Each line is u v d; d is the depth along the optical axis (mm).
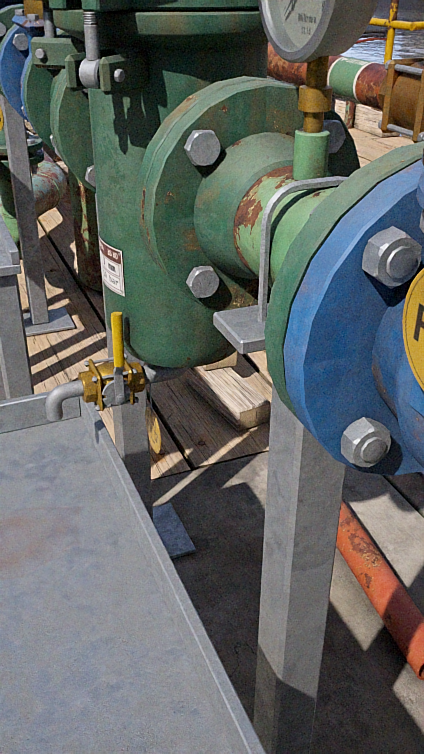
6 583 727
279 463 579
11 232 2112
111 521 808
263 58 657
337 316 346
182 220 553
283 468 573
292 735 742
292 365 362
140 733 587
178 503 1439
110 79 567
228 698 566
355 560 1241
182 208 548
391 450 410
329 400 372
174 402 1766
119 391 798
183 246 564
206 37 580
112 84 571
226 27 578
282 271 368
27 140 1977
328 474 569
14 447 929
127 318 752
